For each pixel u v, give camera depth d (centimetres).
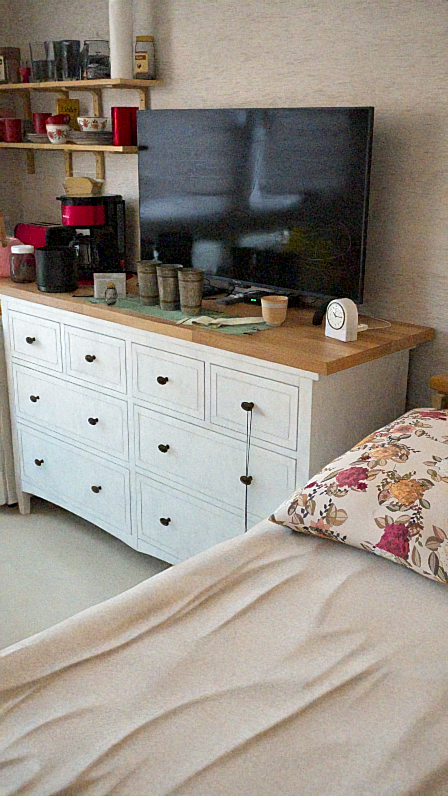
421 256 253.5
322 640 151.1
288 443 235.0
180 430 266.7
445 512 171.8
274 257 274.6
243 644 149.8
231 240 286.3
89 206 319.3
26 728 128.7
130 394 280.7
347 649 148.5
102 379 290.0
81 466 311.4
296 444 233.1
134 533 297.5
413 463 187.3
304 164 257.8
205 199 290.4
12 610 282.4
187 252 302.7
